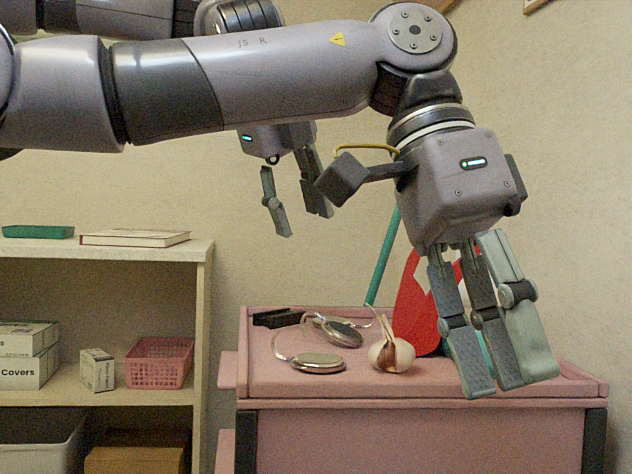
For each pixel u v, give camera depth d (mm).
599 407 664
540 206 915
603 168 757
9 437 1819
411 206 431
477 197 380
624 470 697
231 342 1939
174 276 1892
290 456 634
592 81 787
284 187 1923
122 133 416
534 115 943
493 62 1109
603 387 662
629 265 700
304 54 415
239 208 1911
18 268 1836
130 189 1869
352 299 1975
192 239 1863
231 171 1900
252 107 421
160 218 1885
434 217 398
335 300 1969
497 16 1097
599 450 667
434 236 415
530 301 360
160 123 413
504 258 368
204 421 1776
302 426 633
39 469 1584
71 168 1844
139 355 1809
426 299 794
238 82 410
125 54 401
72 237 1766
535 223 929
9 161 1822
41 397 1552
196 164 1886
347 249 1961
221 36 421
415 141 410
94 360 1590
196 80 405
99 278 1866
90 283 1864
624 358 703
